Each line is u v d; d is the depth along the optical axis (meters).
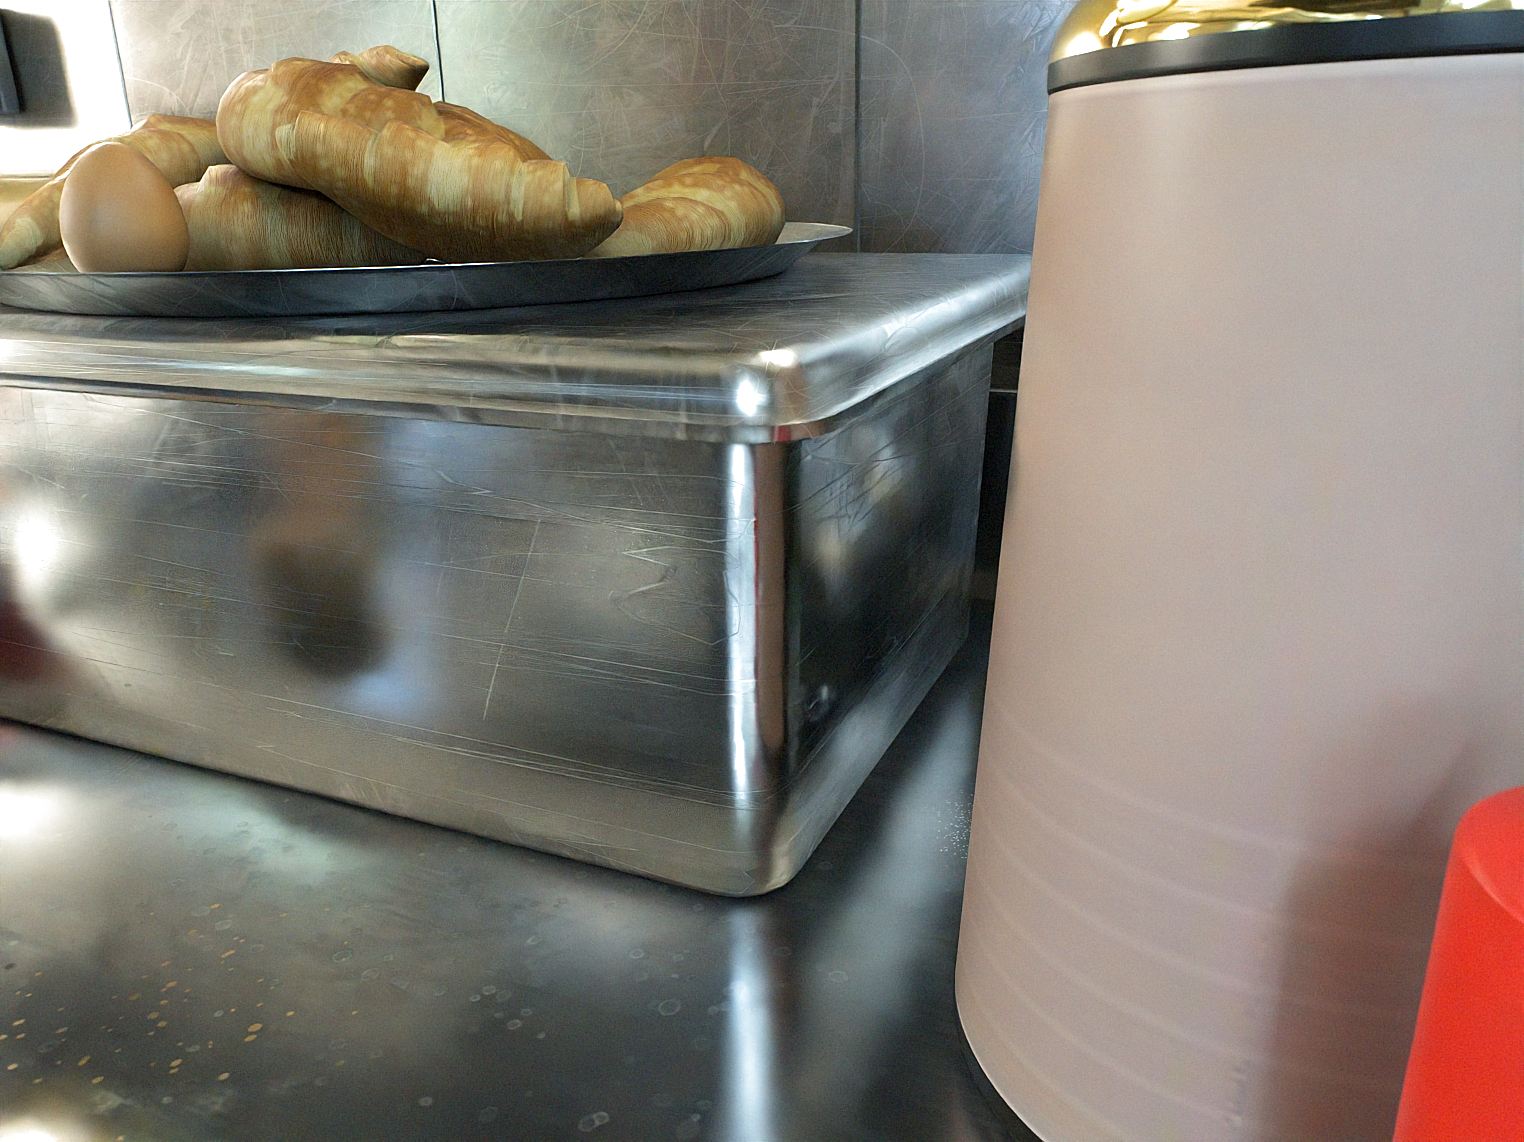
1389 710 0.220
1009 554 0.292
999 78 0.639
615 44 0.723
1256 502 0.222
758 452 0.350
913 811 0.470
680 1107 0.323
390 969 0.382
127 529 0.474
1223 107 0.212
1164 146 0.223
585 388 0.309
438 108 0.544
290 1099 0.328
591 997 0.367
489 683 0.421
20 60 0.932
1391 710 0.220
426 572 0.415
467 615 0.414
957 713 0.554
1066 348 0.255
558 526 0.383
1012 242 0.663
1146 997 0.261
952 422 0.530
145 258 0.435
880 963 0.380
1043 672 0.273
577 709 0.408
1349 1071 0.242
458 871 0.435
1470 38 0.188
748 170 0.535
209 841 0.458
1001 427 0.679
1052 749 0.272
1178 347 0.227
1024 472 0.280
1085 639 0.258
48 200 0.500
